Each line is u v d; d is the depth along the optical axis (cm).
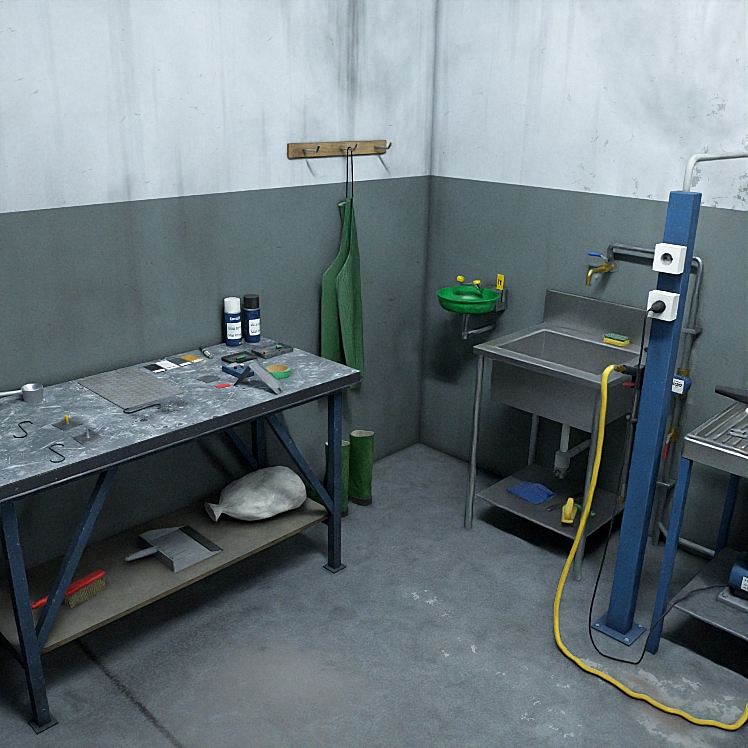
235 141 304.3
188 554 285.5
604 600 305.2
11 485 205.0
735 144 286.2
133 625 285.1
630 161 316.7
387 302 393.6
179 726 239.4
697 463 326.6
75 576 271.3
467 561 329.9
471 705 250.7
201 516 312.4
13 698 248.2
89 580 259.4
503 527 356.7
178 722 241.0
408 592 308.4
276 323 343.7
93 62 256.0
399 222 385.0
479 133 365.6
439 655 273.4
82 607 254.9
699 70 289.0
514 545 342.4
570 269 348.4
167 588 266.2
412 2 353.5
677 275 238.9
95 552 285.9
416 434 439.8
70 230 265.3
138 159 276.8
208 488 339.3
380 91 353.3
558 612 278.2
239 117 302.8
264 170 318.0
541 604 302.3
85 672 260.8
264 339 329.9
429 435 435.9
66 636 240.9
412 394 427.8
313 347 363.9
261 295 333.6
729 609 266.3
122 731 236.7
